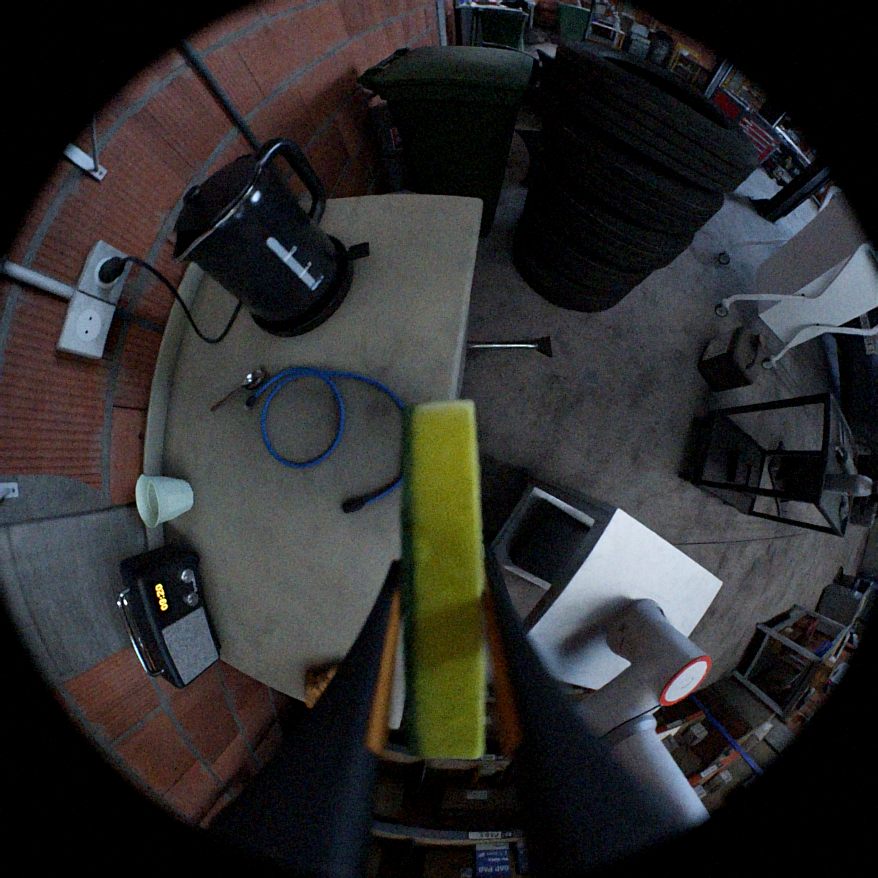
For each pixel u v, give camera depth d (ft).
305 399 1.193
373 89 1.482
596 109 0.989
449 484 0.316
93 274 0.499
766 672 2.378
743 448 3.142
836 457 1.042
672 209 1.440
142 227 0.738
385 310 1.186
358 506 1.117
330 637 1.142
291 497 1.180
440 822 1.408
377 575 1.140
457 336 1.161
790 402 1.675
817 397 1.225
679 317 3.856
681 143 0.796
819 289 1.275
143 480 0.972
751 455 3.116
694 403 3.785
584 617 1.482
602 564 1.493
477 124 1.849
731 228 3.758
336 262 1.083
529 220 3.005
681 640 0.956
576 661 1.464
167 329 1.138
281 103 1.108
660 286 3.901
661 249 2.003
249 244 0.656
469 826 1.322
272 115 1.130
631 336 3.918
